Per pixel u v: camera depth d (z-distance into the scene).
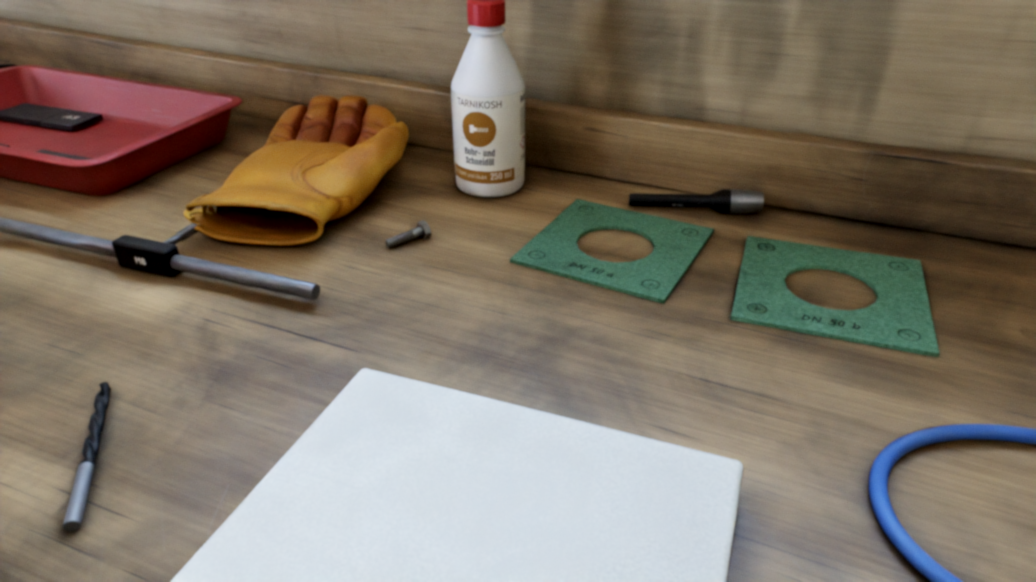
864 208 0.601
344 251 0.569
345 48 0.770
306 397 0.423
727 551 0.298
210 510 0.355
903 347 0.459
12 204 0.637
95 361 0.453
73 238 0.554
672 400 0.420
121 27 0.887
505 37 0.690
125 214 0.622
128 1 0.863
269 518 0.312
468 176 0.641
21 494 0.365
